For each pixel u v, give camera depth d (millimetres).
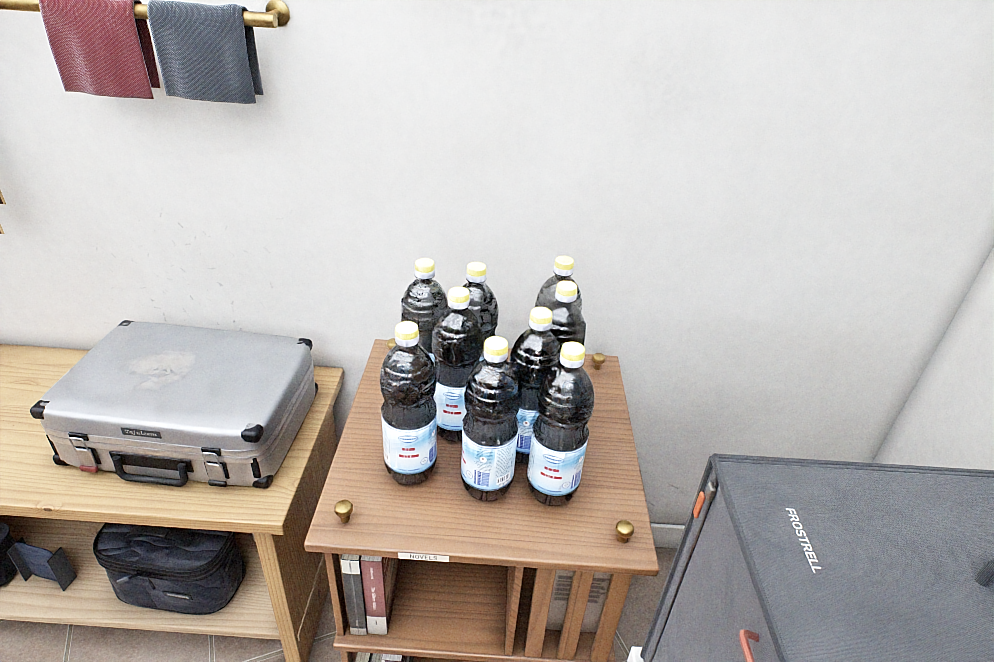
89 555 1488
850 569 499
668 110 1110
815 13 1015
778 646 444
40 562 1396
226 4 975
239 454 1105
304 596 1393
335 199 1233
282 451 1196
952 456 1298
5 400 1315
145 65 1019
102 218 1279
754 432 1530
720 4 1013
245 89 1033
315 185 1219
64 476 1160
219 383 1182
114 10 973
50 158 1211
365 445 1033
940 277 1271
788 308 1328
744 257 1265
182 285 1362
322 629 1527
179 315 1407
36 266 1351
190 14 974
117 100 1143
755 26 1029
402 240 1278
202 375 1199
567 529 918
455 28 1050
